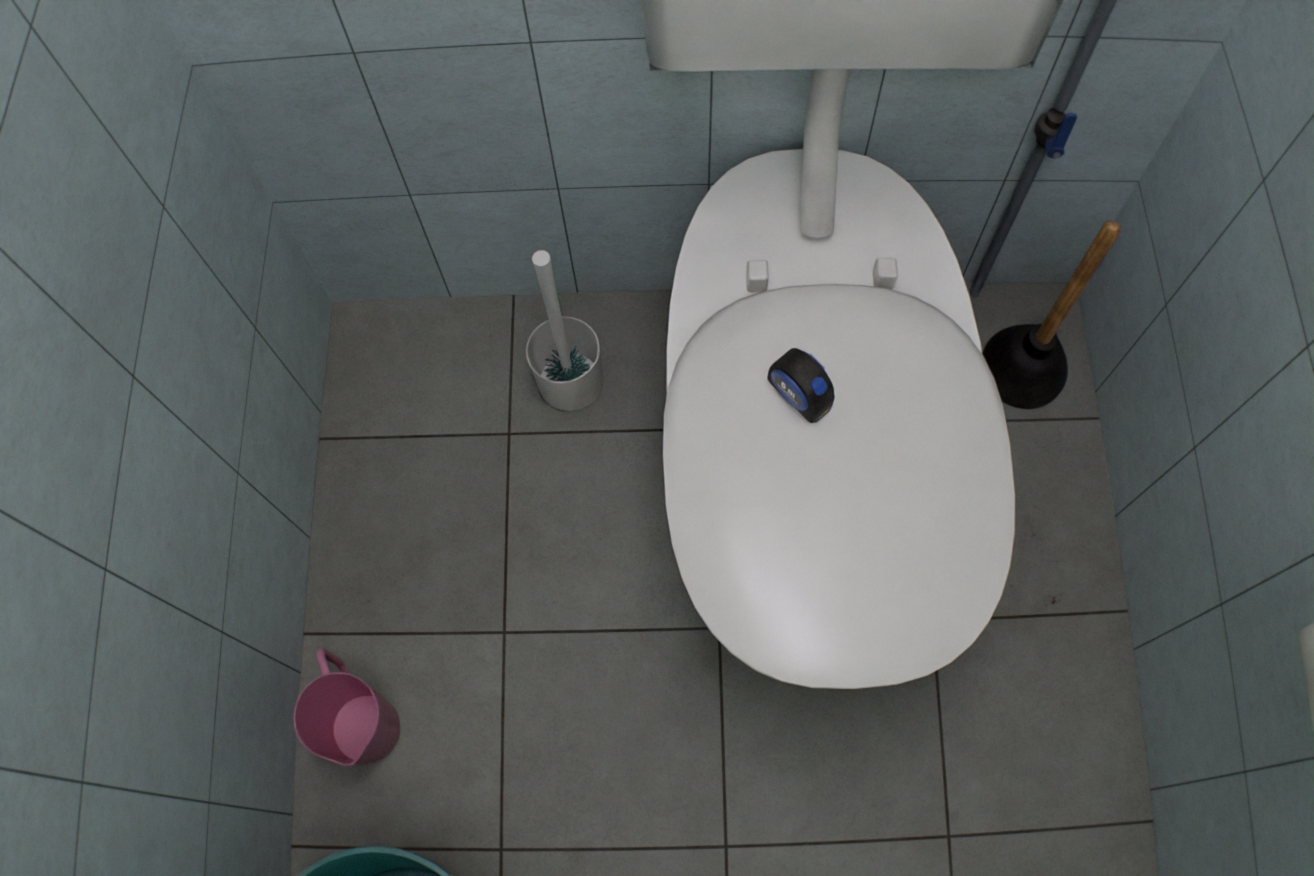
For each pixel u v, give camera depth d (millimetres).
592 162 1465
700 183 1516
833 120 1238
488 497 1679
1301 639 884
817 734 1543
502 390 1740
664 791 1521
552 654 1593
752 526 1191
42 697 907
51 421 945
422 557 1648
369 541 1659
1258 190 1171
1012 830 1486
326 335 1772
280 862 1458
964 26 1027
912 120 1386
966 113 1371
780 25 1028
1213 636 1314
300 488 1628
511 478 1689
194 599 1240
